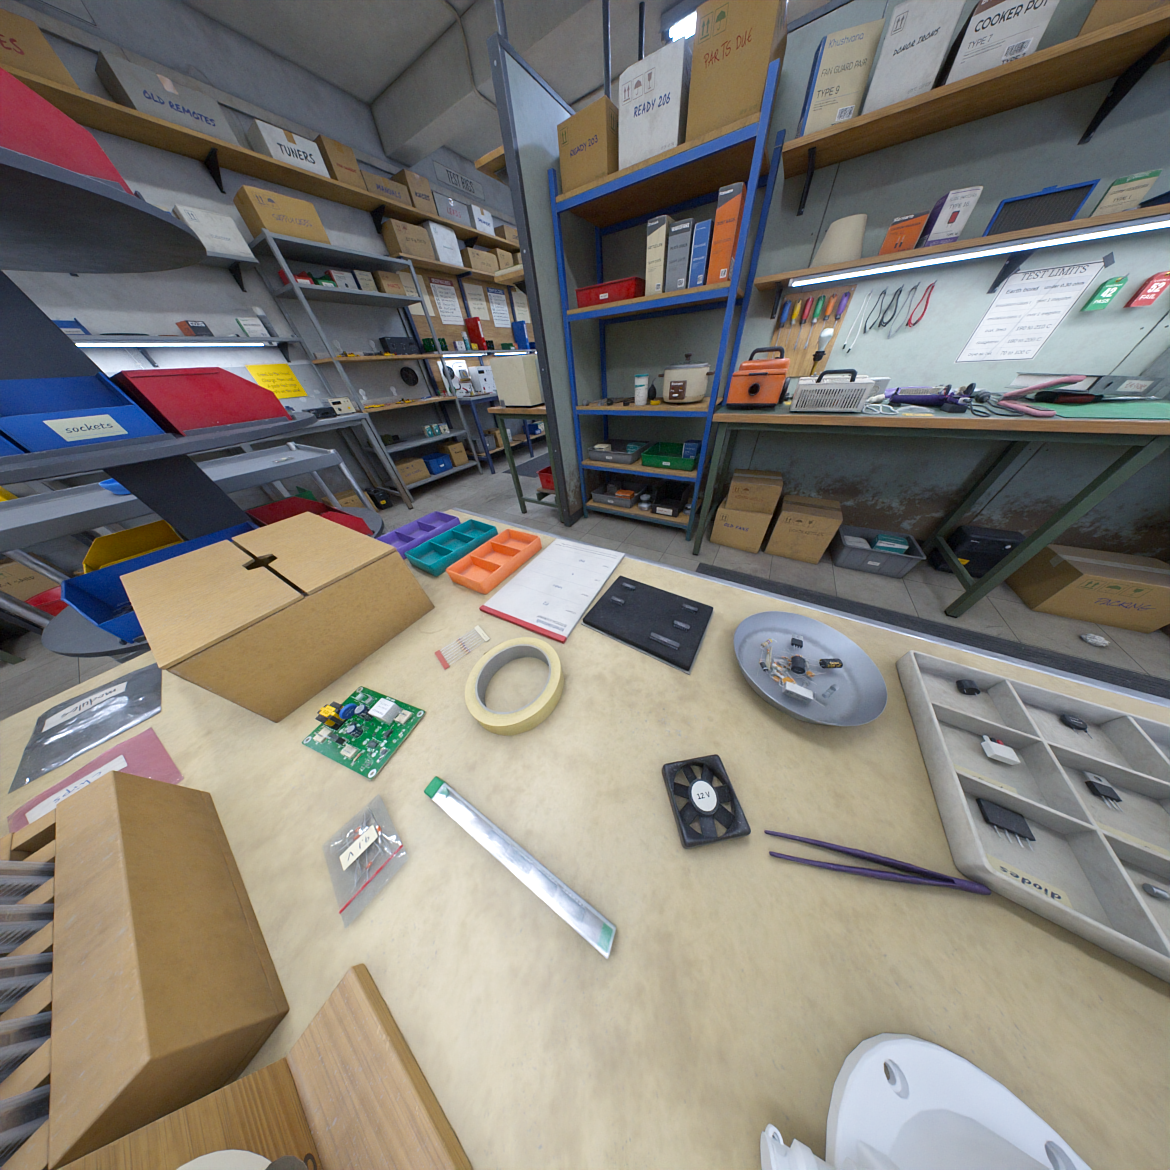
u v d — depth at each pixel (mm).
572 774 228
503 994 150
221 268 1825
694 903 170
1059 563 1234
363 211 2293
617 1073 131
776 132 1118
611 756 236
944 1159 100
